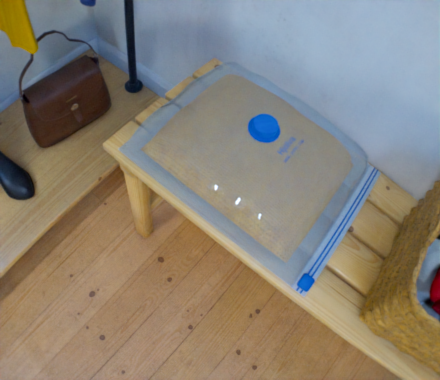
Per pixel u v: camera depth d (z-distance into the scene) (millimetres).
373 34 627
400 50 610
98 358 886
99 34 1272
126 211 1110
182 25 963
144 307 976
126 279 1008
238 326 983
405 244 560
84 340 904
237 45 890
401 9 546
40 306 928
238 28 846
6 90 1076
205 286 1029
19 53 1024
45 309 927
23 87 1130
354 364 956
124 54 1250
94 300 964
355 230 681
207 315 989
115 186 1146
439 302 524
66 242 1034
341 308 601
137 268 1028
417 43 572
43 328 899
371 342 574
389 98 704
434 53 559
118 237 1066
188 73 1102
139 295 991
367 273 639
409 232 585
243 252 632
